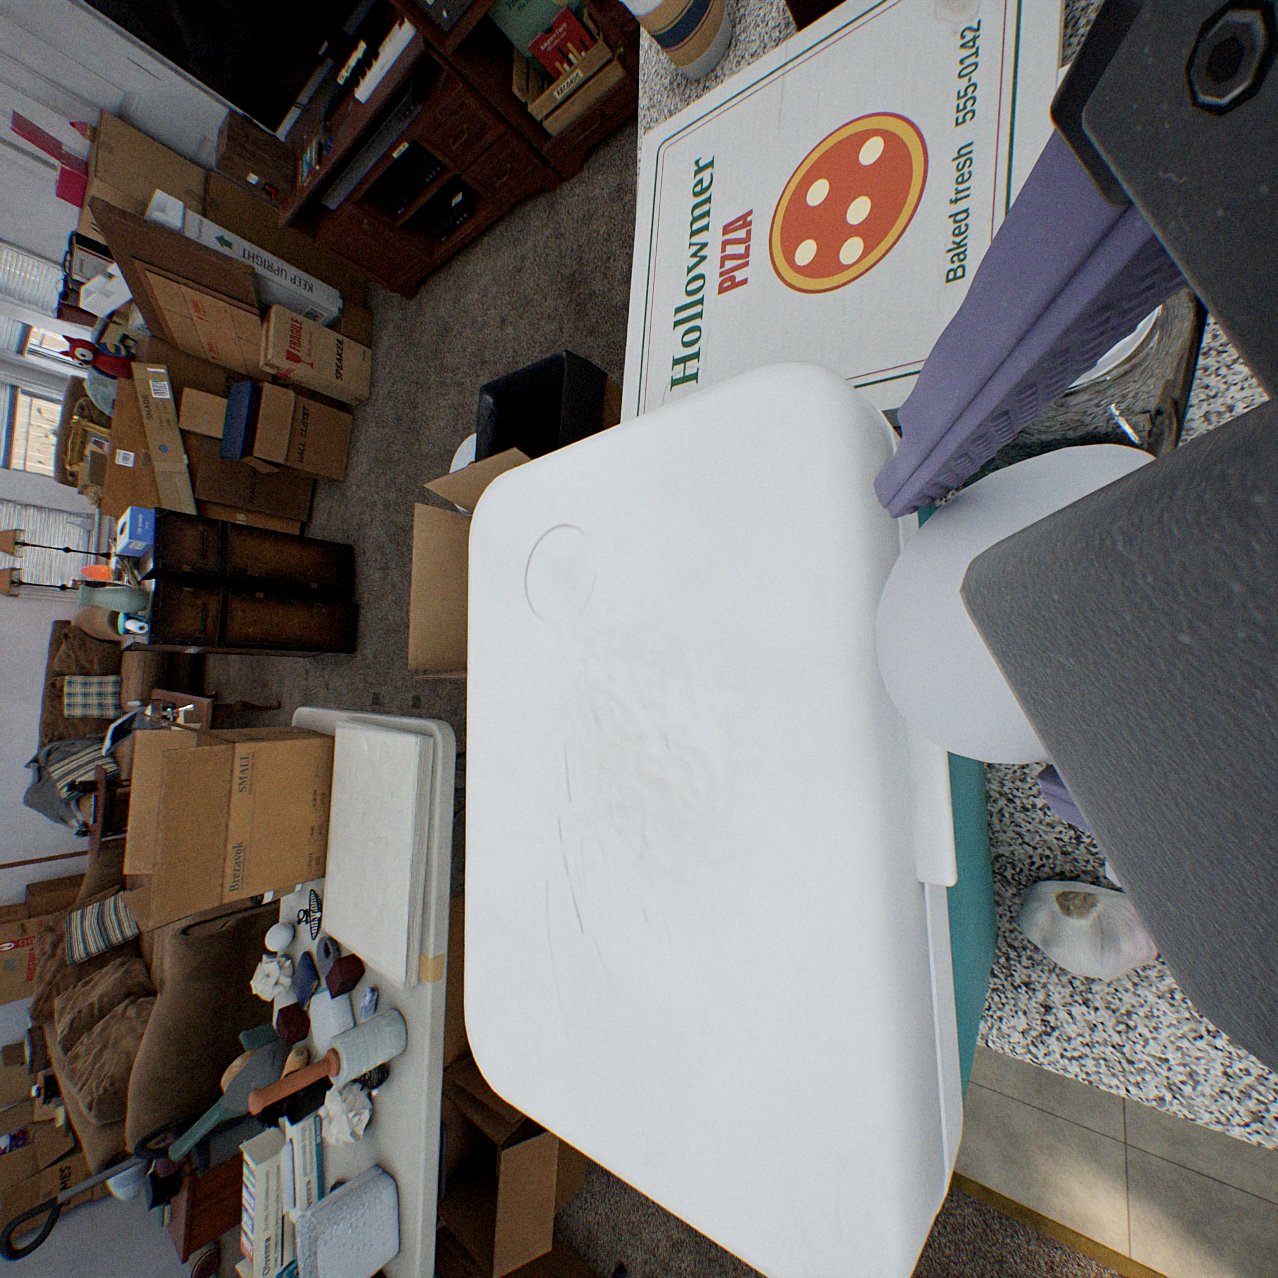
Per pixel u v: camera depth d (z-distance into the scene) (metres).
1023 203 0.058
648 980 0.232
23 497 4.462
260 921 2.871
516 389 1.626
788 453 0.209
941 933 0.228
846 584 0.195
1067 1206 1.044
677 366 0.553
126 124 2.419
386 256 2.541
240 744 1.259
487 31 1.837
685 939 0.223
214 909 2.961
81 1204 4.036
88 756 4.231
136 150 2.441
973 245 0.396
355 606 2.929
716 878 0.216
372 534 2.937
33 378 4.530
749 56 0.577
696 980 0.218
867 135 0.449
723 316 0.523
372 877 1.198
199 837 1.190
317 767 1.387
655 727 0.239
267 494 3.291
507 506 0.313
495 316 2.388
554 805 0.274
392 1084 1.157
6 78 2.306
